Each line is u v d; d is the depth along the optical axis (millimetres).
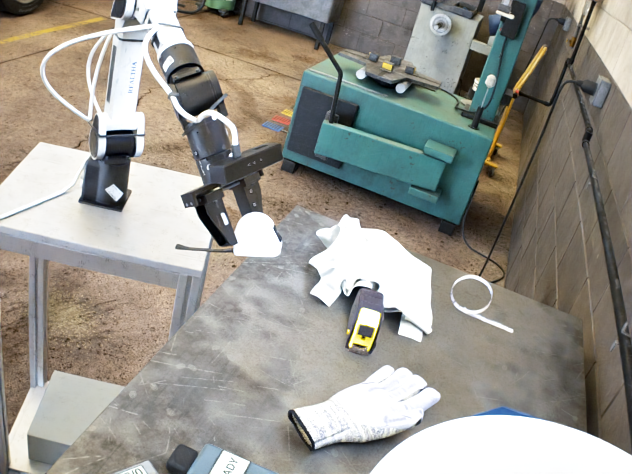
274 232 938
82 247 1095
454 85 5596
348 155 3357
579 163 2386
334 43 6853
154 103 4101
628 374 916
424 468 451
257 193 974
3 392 1315
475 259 3377
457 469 474
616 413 1062
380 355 1086
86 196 1213
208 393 906
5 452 1387
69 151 1372
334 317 1147
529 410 1051
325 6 6210
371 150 3321
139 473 735
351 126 3449
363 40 6741
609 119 2096
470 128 3323
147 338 2210
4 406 1336
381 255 1315
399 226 3477
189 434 830
